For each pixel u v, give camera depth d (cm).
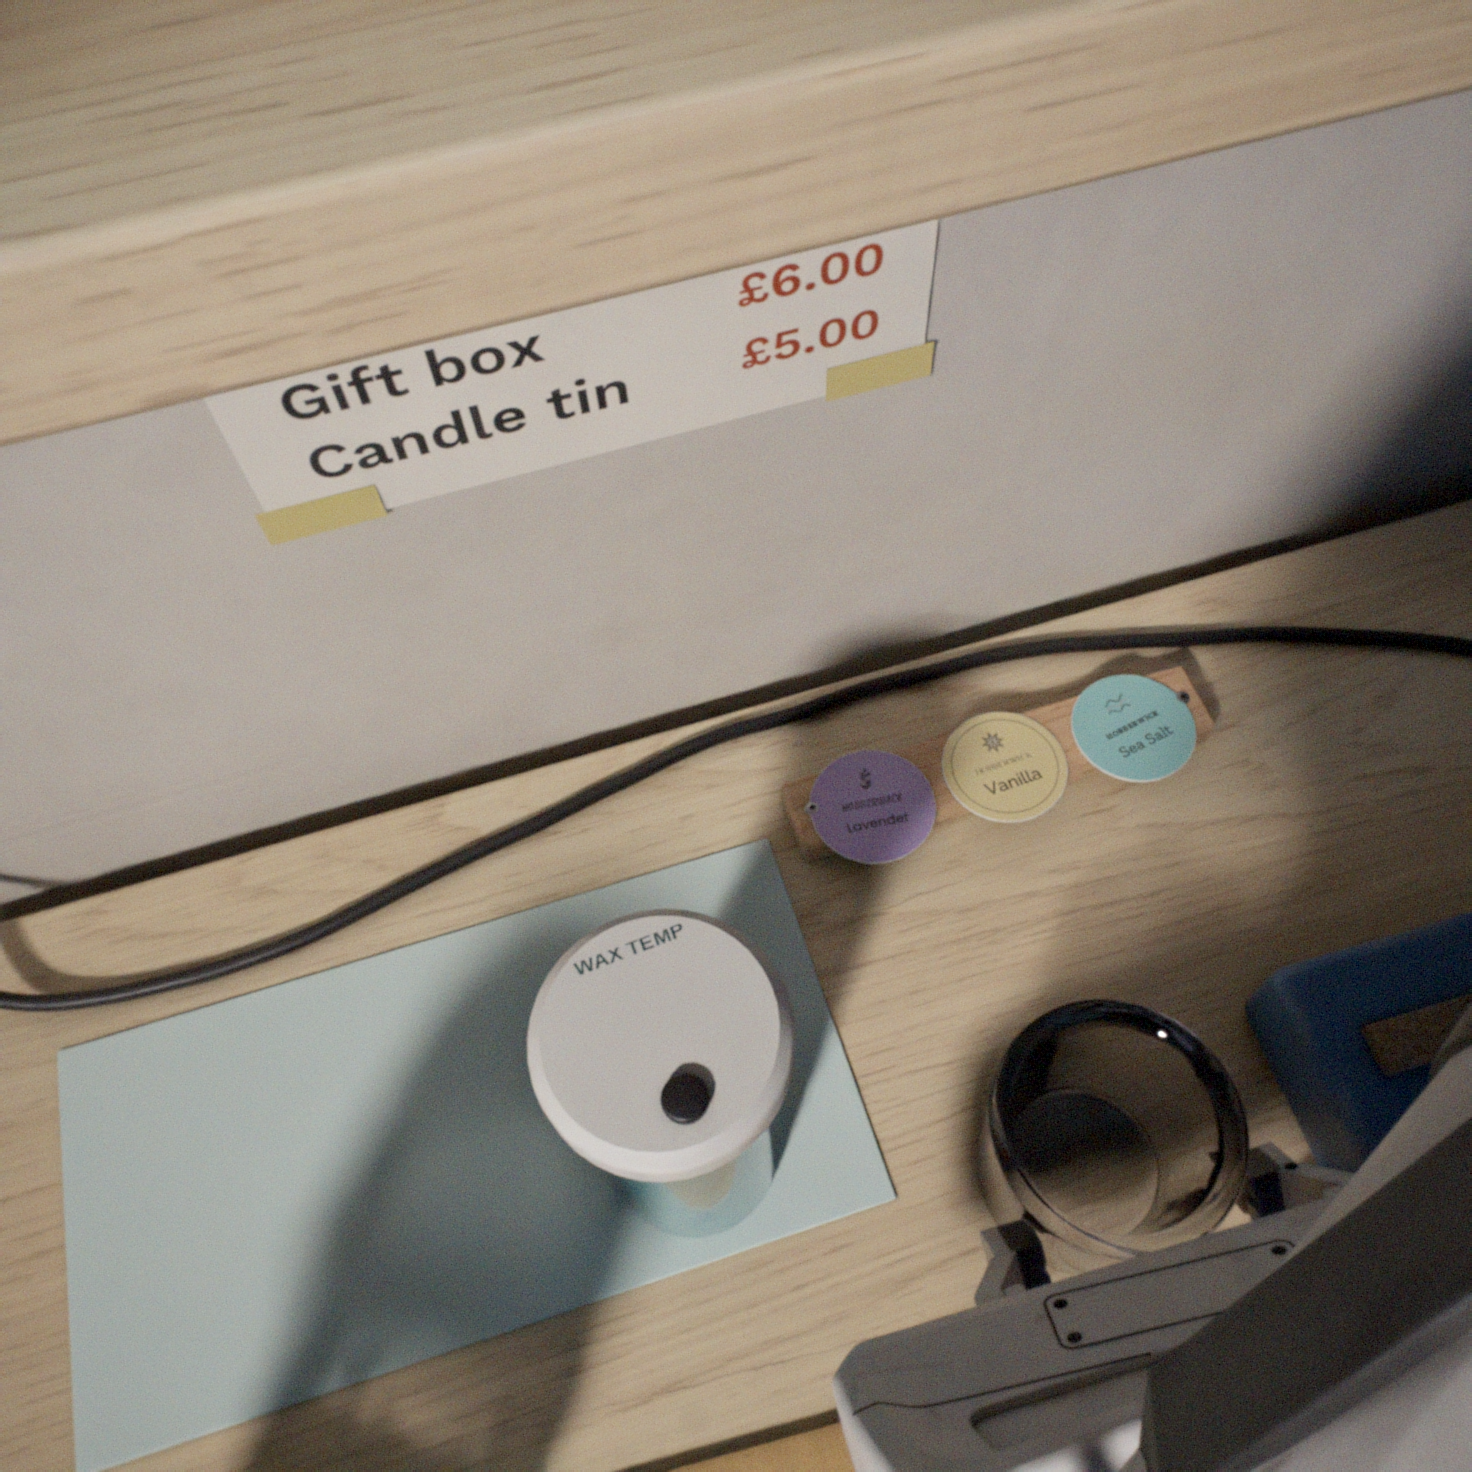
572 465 41.0
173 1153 44.5
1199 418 49.2
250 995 47.2
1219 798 50.1
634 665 51.4
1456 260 46.0
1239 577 55.3
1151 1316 31.2
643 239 12.5
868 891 48.7
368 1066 45.8
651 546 45.6
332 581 42.1
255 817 52.2
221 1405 40.6
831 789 49.2
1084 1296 32.6
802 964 47.2
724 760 51.7
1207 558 58.2
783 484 44.9
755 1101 31.1
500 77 11.7
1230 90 13.1
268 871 49.9
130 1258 42.9
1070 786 50.6
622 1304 41.8
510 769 55.1
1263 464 53.2
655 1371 40.8
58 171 11.2
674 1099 30.9
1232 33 12.6
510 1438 40.0
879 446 44.8
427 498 40.3
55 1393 41.1
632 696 53.2
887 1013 46.3
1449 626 53.7
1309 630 53.1
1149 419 48.3
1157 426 48.8
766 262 36.3
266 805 51.7
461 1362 41.1
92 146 11.4
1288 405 50.2
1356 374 49.9
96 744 45.3
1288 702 52.1
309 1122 44.9
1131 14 12.1
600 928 33.7
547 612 46.9
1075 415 46.7
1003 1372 30.7
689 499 44.1
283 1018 46.8
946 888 48.6
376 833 50.5
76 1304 42.2
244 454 36.3
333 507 38.9
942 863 49.1
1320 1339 12.6
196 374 12.2
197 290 11.5
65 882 51.9
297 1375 41.0
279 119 11.5
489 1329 41.4
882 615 53.9
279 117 11.5
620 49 11.8
